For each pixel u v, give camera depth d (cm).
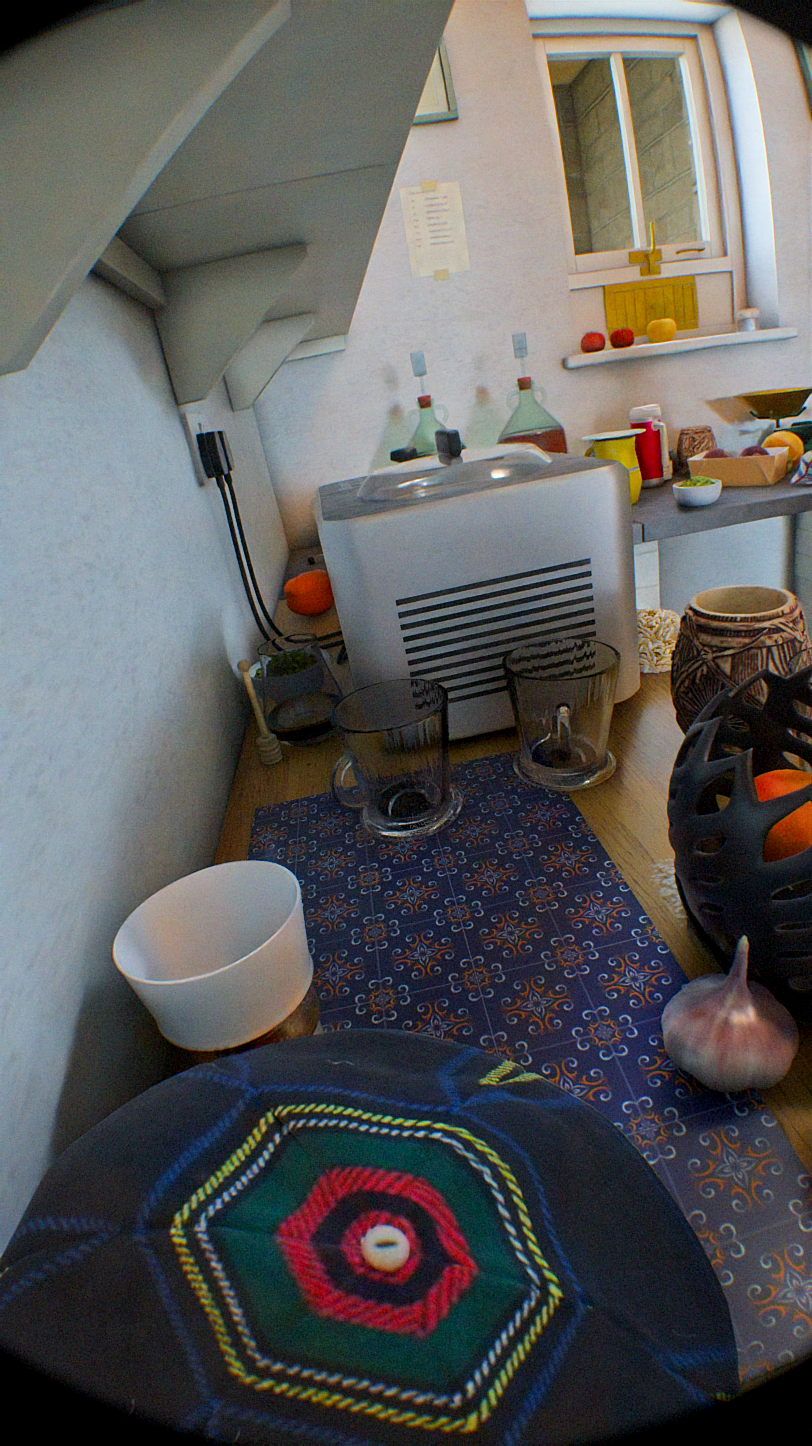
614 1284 16.9
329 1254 14.1
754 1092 27.6
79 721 35.2
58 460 38.9
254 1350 12.3
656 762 53.7
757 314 170.1
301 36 29.0
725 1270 21.4
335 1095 18.9
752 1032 26.4
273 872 34.2
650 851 44.2
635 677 61.7
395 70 34.8
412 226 152.5
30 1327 14.1
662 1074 29.4
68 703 34.3
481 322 163.2
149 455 59.8
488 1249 15.3
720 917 30.4
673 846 33.6
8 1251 16.4
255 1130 18.1
